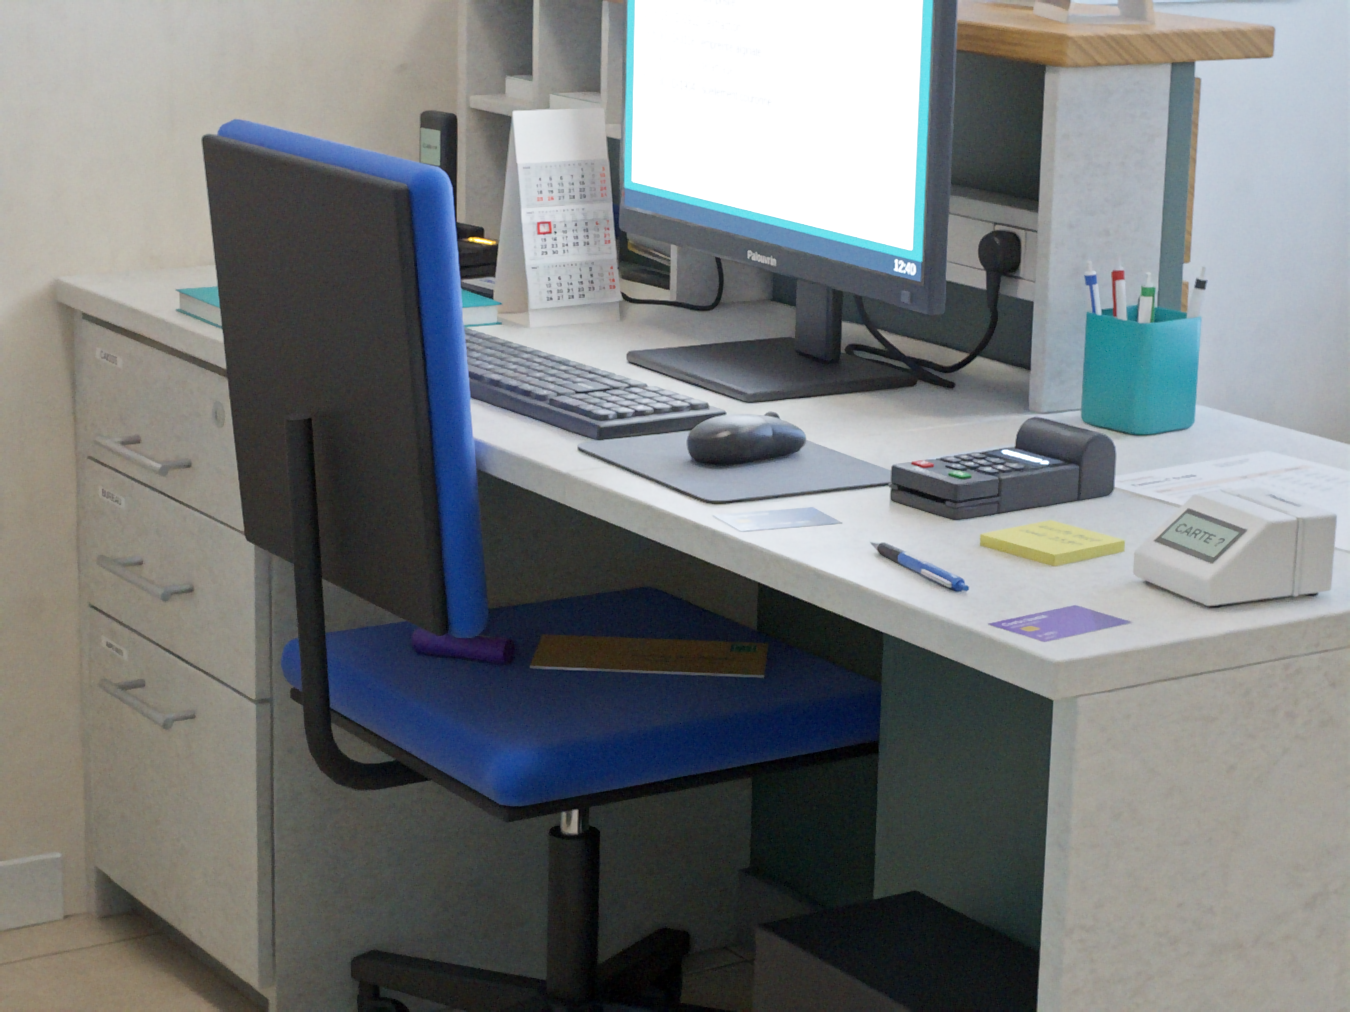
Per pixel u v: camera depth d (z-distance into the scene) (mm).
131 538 3365
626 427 2664
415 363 2587
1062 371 2809
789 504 2446
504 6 3628
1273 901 2195
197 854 3308
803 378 2882
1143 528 2394
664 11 3031
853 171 2782
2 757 3502
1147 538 2363
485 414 2753
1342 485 2544
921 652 2729
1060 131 2750
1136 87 2787
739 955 3517
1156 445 2688
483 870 3334
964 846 2707
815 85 2820
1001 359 3054
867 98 2752
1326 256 4463
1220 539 2185
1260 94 4330
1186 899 2148
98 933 3536
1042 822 2613
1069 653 2053
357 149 2659
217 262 2875
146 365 3281
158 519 3298
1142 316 2697
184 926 3359
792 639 3411
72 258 3424
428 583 2645
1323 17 4364
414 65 3604
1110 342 2727
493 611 3135
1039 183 2977
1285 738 2168
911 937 2592
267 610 3129
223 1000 3355
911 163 2705
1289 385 4477
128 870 3475
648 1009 3030
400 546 2676
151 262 3476
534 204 3168
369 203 2588
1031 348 3014
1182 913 2148
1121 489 2516
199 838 3299
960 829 2709
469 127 3636
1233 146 4322
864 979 2500
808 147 2840
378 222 2581
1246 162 4342
